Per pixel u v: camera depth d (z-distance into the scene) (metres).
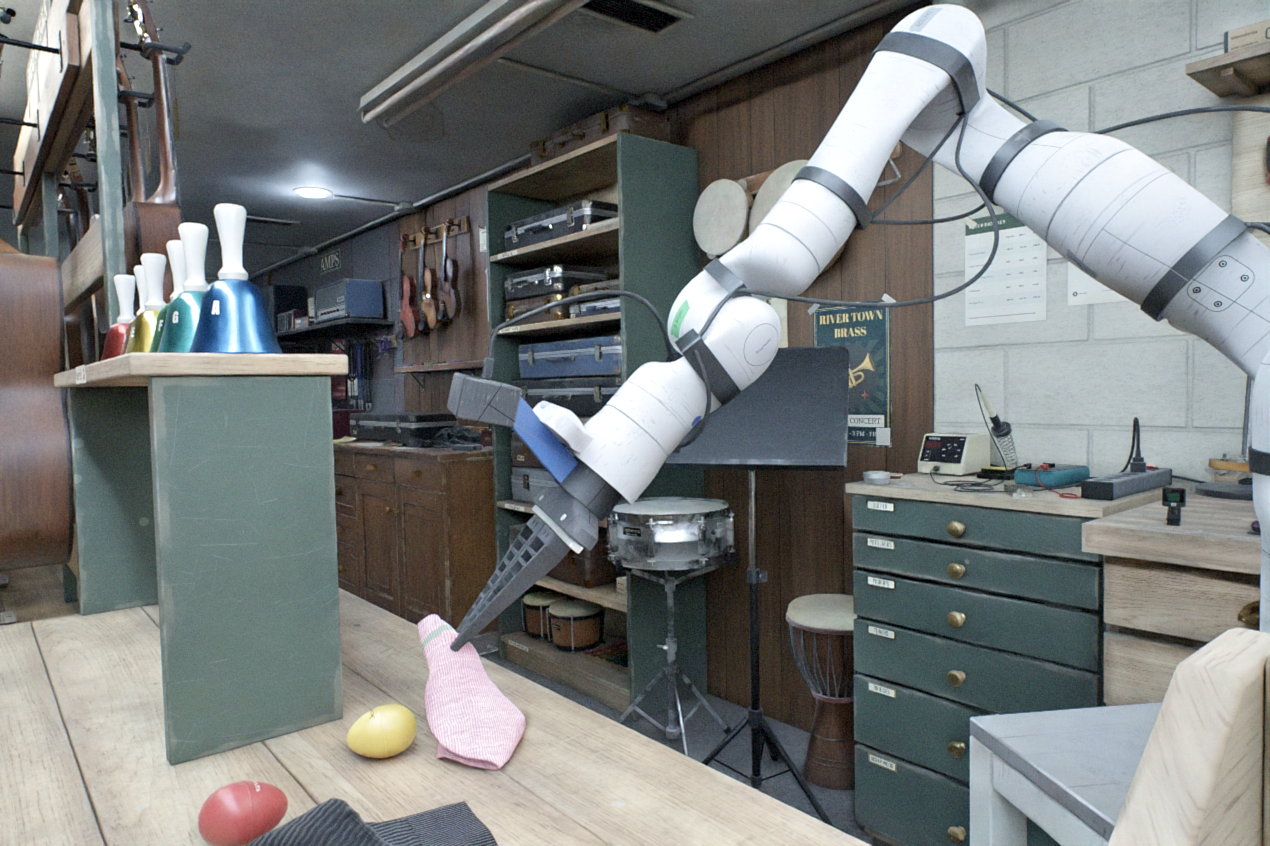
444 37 2.388
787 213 0.704
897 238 2.321
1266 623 0.557
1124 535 1.270
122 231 1.182
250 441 0.683
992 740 0.680
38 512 1.171
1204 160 1.749
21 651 0.959
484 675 0.675
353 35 2.378
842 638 2.214
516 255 3.225
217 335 0.684
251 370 0.678
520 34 2.226
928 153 0.770
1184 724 0.179
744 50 2.544
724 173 2.823
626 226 2.708
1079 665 1.537
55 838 0.548
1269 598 0.552
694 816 0.559
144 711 0.767
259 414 0.687
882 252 2.361
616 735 0.692
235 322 0.689
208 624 0.665
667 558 2.296
